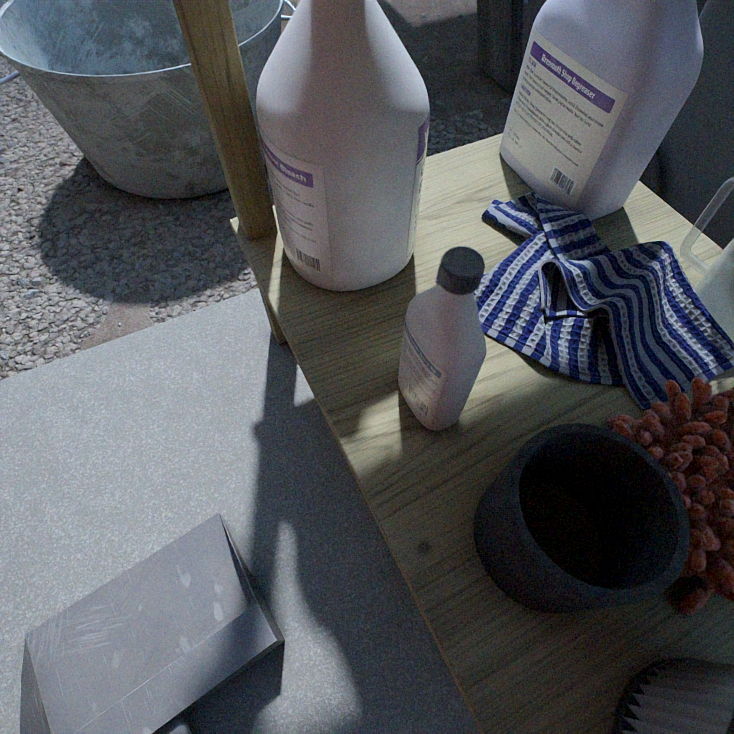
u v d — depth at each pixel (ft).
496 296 1.691
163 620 1.859
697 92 2.224
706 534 1.110
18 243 2.968
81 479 2.154
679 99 1.559
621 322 1.541
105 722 1.523
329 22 1.119
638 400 1.515
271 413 2.338
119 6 3.338
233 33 1.286
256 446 2.247
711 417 1.286
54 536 2.024
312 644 1.826
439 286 1.041
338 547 2.013
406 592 1.925
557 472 1.311
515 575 1.068
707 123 2.245
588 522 1.325
